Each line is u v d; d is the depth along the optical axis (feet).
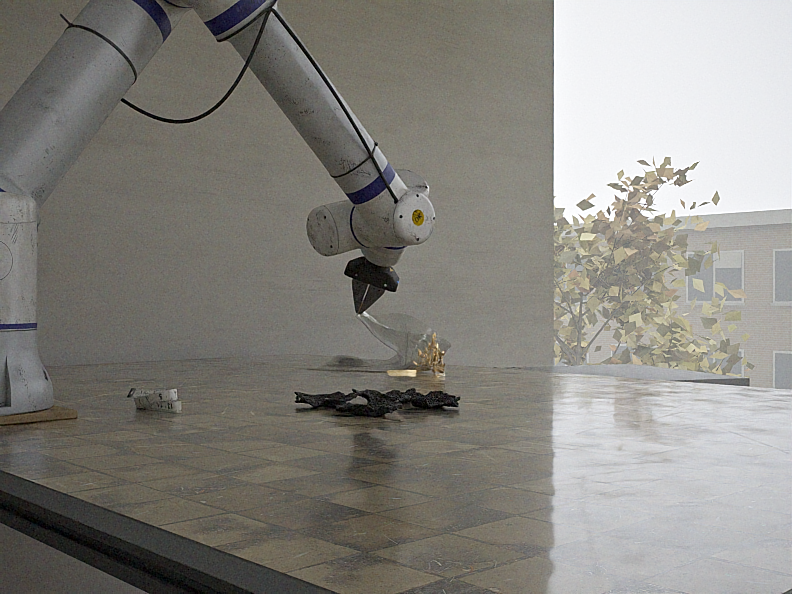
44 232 7.196
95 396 4.925
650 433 3.603
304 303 8.926
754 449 3.225
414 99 9.932
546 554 1.901
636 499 2.421
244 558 1.869
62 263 7.294
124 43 4.848
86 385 5.540
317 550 1.929
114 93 4.865
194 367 6.978
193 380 5.883
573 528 2.116
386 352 9.659
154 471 2.803
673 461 2.986
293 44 5.026
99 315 7.504
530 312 11.283
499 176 10.885
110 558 2.372
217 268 8.261
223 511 2.279
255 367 6.986
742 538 2.029
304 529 2.103
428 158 10.078
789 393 5.125
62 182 7.293
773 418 4.058
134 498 2.426
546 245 11.496
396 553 1.907
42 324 7.186
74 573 7.364
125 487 2.566
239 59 8.417
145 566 2.288
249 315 8.494
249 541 1.999
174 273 7.968
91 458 3.028
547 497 2.444
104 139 7.531
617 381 5.850
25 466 2.883
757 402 4.680
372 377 6.121
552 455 3.097
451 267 10.328
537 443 3.352
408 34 9.870
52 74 4.675
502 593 1.650
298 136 8.874
